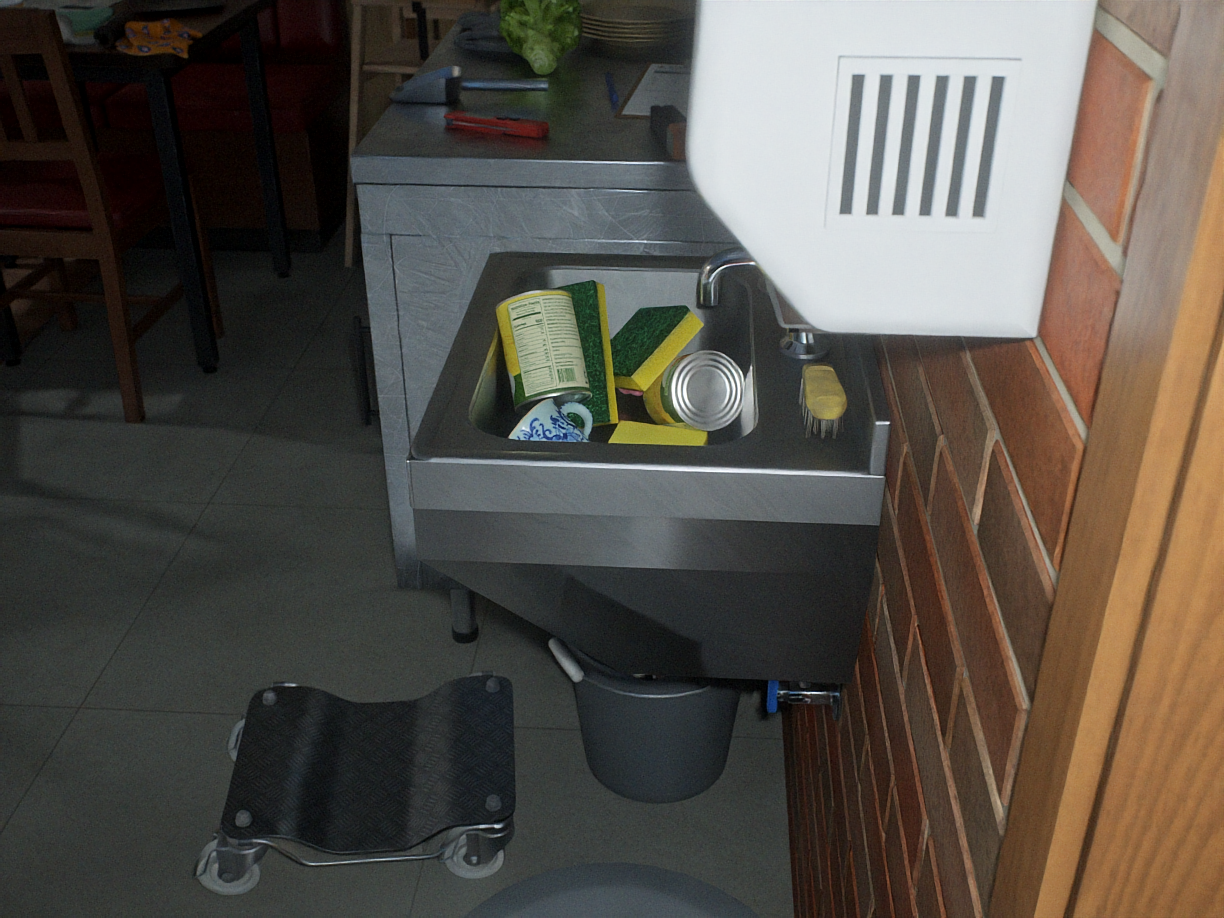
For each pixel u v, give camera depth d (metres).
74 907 1.706
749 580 1.075
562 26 2.129
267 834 1.651
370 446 2.750
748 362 1.219
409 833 1.700
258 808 1.689
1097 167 0.501
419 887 1.733
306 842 1.662
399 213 1.758
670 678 1.706
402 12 3.634
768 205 0.538
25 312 3.347
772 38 0.504
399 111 1.900
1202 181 0.358
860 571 1.059
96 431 2.807
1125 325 0.417
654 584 1.088
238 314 3.337
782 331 1.237
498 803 1.687
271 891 1.728
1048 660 0.493
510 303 1.218
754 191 0.535
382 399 1.906
